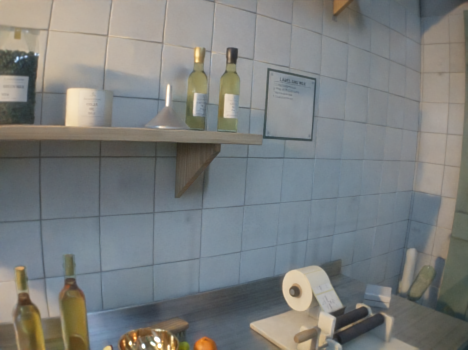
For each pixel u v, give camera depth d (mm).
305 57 1248
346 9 1344
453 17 1537
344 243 1521
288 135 1246
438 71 1646
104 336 892
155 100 962
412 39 1656
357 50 1409
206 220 1108
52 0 759
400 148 1685
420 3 1682
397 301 1203
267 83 1165
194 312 1084
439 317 1065
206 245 1121
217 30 1036
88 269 915
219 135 822
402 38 1600
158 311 1011
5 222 777
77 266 897
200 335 954
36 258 831
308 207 1357
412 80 1687
